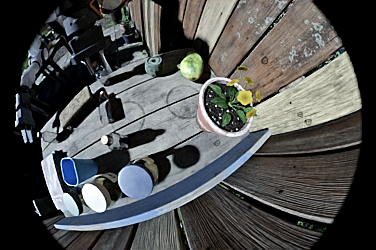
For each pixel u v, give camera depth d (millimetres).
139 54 1229
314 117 112
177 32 428
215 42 289
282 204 65
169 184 241
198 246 69
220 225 94
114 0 100
